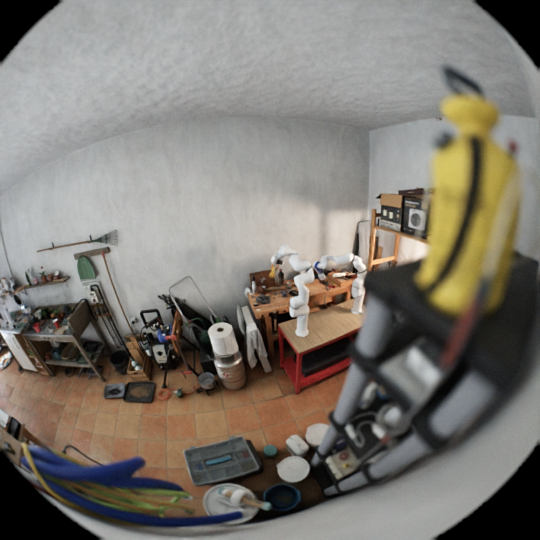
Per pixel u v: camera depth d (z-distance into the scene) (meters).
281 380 2.024
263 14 0.394
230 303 2.502
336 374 2.010
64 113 0.624
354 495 0.380
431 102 0.950
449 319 0.228
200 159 1.857
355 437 0.515
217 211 2.111
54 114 0.553
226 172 1.989
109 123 1.146
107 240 1.824
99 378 1.758
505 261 0.156
